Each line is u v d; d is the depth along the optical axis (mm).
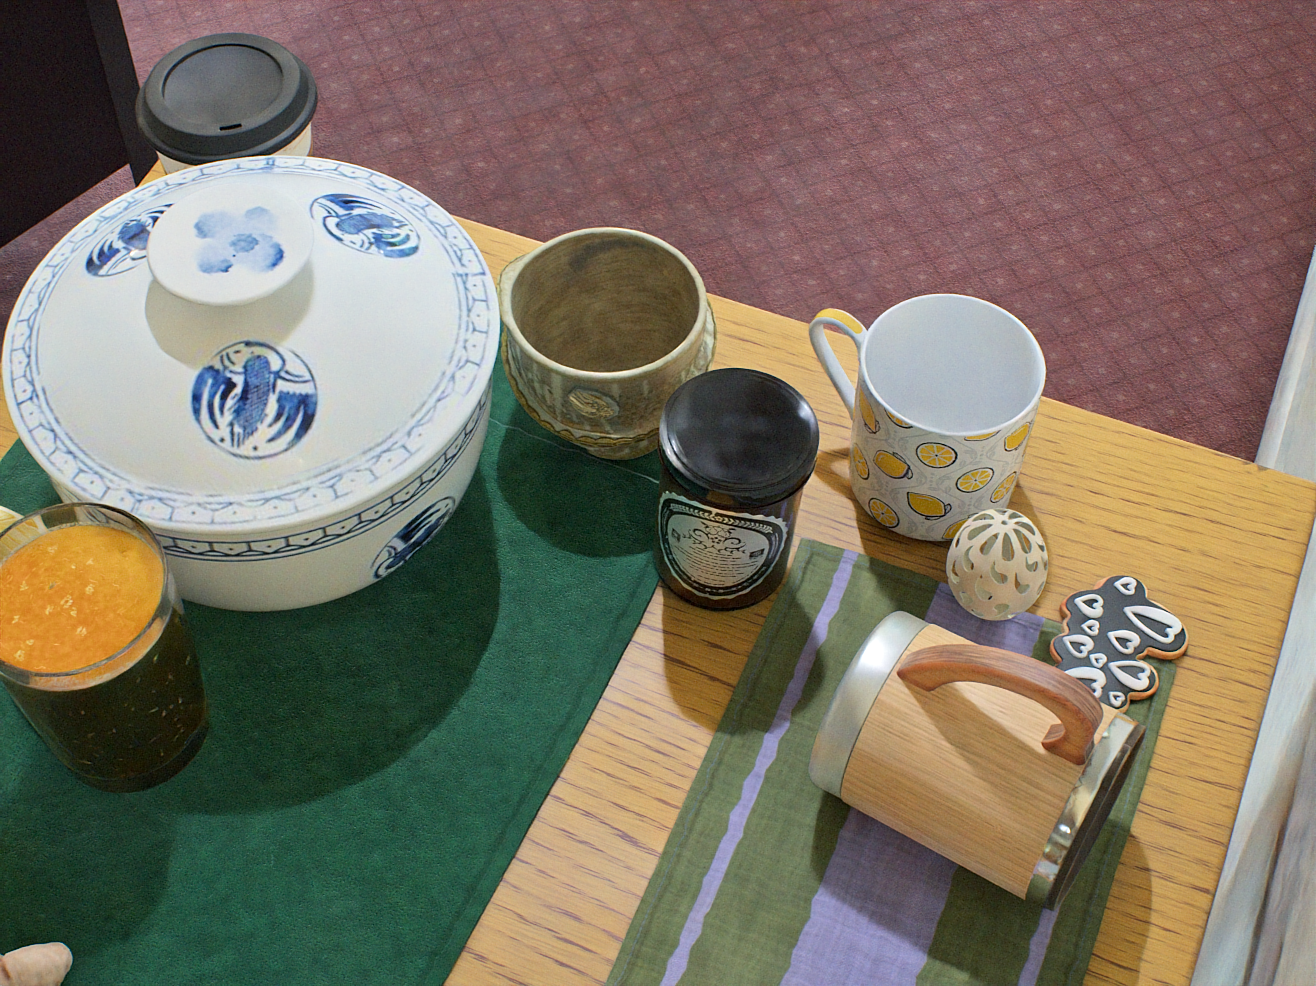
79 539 787
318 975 790
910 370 932
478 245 1024
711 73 2183
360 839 825
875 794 786
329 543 809
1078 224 2056
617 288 947
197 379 790
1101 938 805
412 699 865
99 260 837
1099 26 2238
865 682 782
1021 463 901
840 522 925
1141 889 818
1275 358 1952
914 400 951
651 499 928
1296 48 2222
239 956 794
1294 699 1073
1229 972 959
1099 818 824
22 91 1736
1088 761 757
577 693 867
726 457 822
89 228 873
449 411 816
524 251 1022
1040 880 763
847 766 787
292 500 788
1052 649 879
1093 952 801
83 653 758
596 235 922
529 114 2143
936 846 788
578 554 910
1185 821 836
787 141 2121
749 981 790
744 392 841
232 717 858
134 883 812
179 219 805
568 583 901
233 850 822
